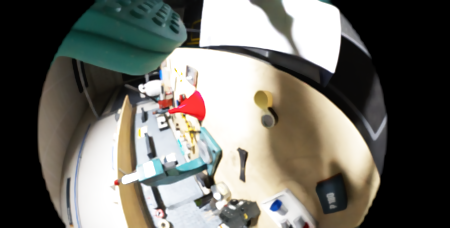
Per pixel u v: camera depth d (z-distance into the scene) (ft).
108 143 2.557
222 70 0.666
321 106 0.239
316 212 0.255
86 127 2.695
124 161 1.883
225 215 0.726
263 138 0.559
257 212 0.706
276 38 0.479
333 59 0.205
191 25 5.174
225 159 1.038
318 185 0.259
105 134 2.781
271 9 0.325
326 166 0.246
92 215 0.741
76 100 2.355
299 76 1.944
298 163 0.385
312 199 0.300
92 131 2.669
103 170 1.857
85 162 1.680
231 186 1.108
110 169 1.980
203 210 1.825
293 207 0.407
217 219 1.701
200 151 1.323
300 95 0.308
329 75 0.347
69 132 1.738
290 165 0.430
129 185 1.628
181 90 1.640
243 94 0.589
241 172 0.813
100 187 1.471
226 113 0.798
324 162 0.256
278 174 0.511
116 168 1.390
